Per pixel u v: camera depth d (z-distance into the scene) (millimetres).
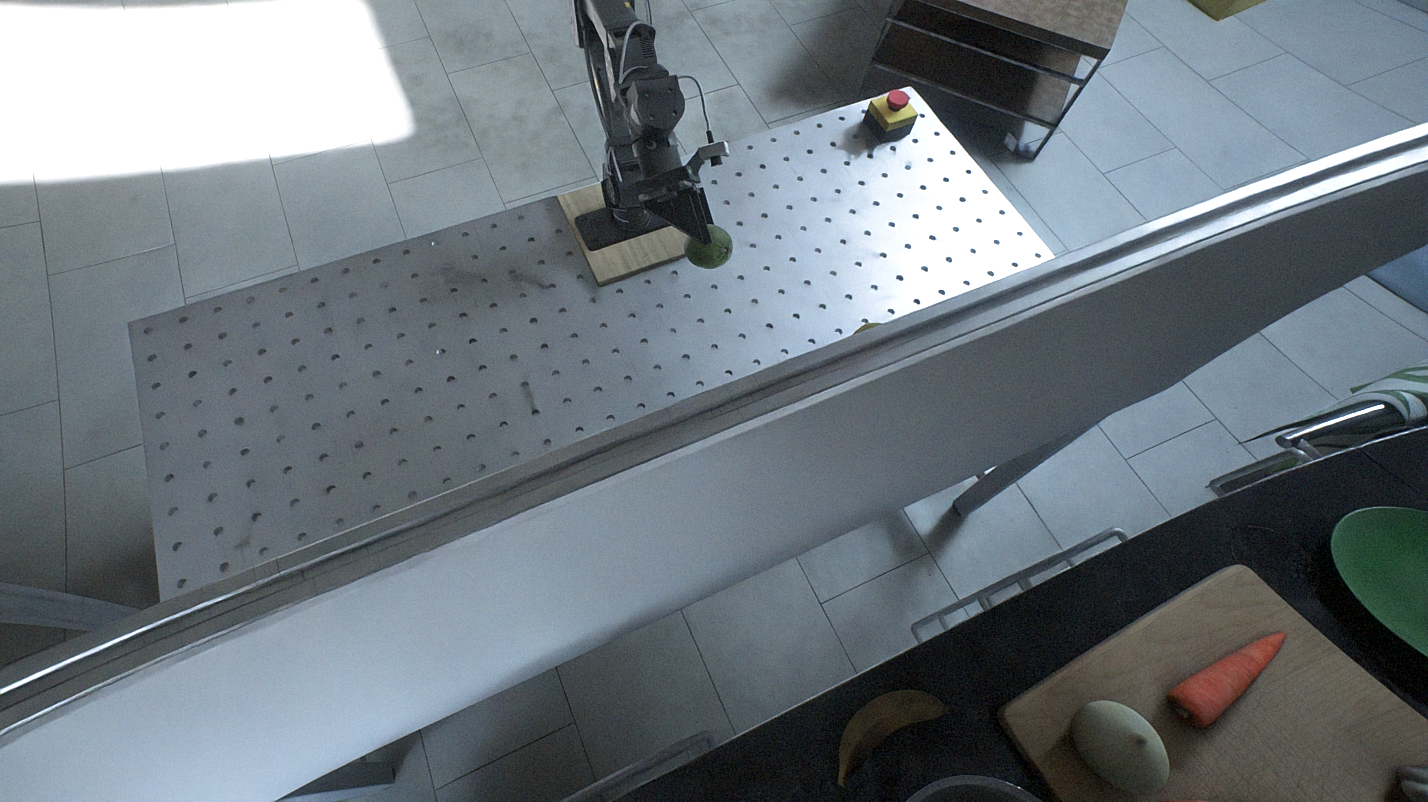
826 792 797
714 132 2484
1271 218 582
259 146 2368
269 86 2497
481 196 2310
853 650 1711
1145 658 858
